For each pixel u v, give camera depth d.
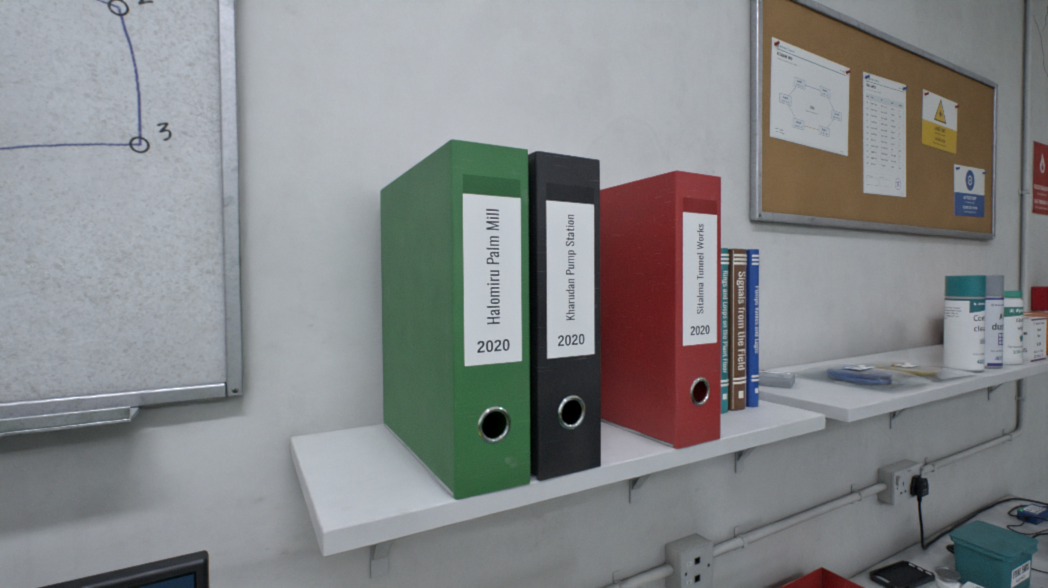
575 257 0.503
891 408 0.812
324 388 0.656
